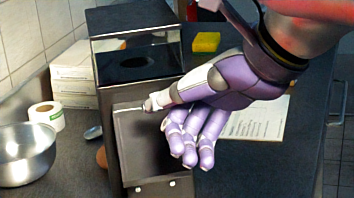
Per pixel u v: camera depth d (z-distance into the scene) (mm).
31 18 1316
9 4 1233
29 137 1121
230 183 989
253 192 958
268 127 1153
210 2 480
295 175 994
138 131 730
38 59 1352
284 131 1142
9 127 1111
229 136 1133
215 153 1086
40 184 1039
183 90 580
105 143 769
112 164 781
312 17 414
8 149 1116
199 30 1781
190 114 629
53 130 1075
